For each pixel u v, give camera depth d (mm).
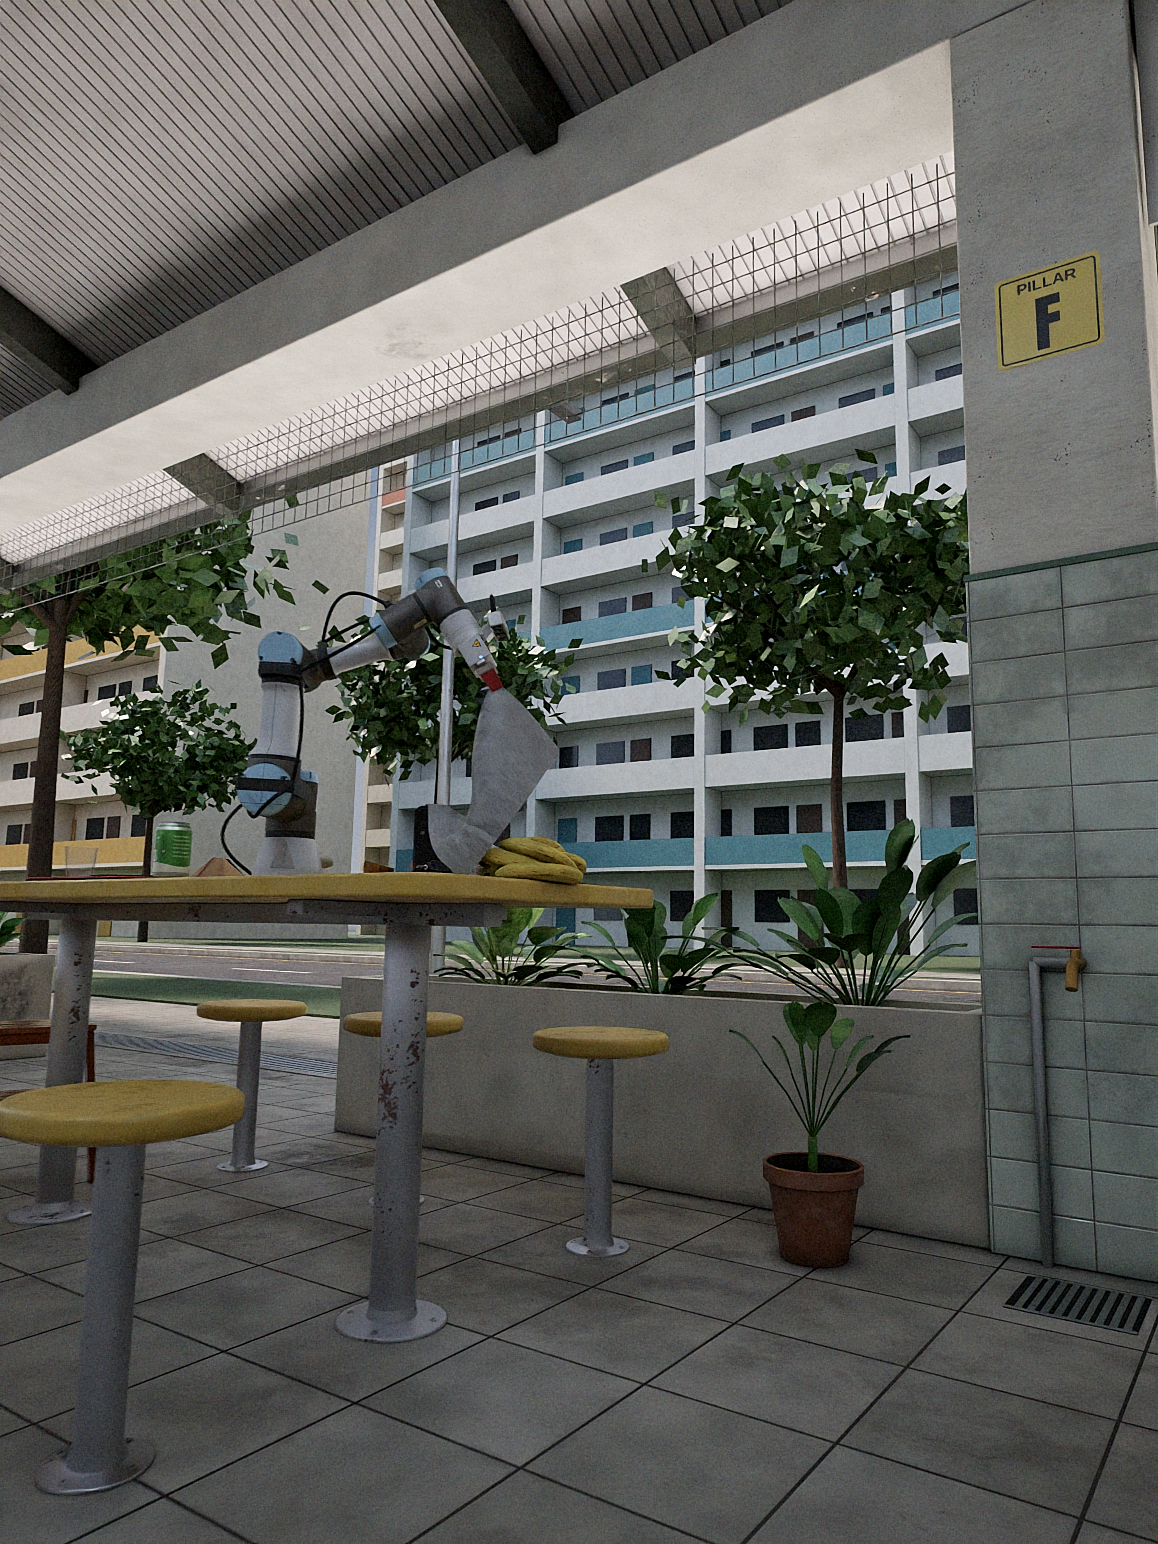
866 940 2431
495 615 1775
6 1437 1349
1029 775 2281
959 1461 1328
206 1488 1235
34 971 5079
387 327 3944
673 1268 2067
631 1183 2733
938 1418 1445
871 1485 1267
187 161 3933
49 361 4890
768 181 3142
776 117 2900
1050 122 2453
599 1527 1169
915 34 2686
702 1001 2683
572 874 1646
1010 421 2414
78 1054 2419
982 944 2291
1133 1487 1273
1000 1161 2212
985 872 2307
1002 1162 2210
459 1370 1575
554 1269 2049
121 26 3500
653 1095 2729
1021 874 2263
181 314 4669
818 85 2834
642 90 3195
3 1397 1461
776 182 3146
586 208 3274
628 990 3185
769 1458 1328
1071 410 2339
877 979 2745
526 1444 1353
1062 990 2187
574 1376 1561
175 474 5478
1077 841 2208
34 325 4842
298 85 3569
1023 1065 2211
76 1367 1563
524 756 1753
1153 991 2091
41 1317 1757
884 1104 2384
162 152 3918
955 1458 1336
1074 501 2310
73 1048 2411
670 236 3399
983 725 2351
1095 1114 2122
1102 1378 1585
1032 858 2255
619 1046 2116
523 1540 1141
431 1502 1214
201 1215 2384
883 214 3588
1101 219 2356
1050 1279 2030
